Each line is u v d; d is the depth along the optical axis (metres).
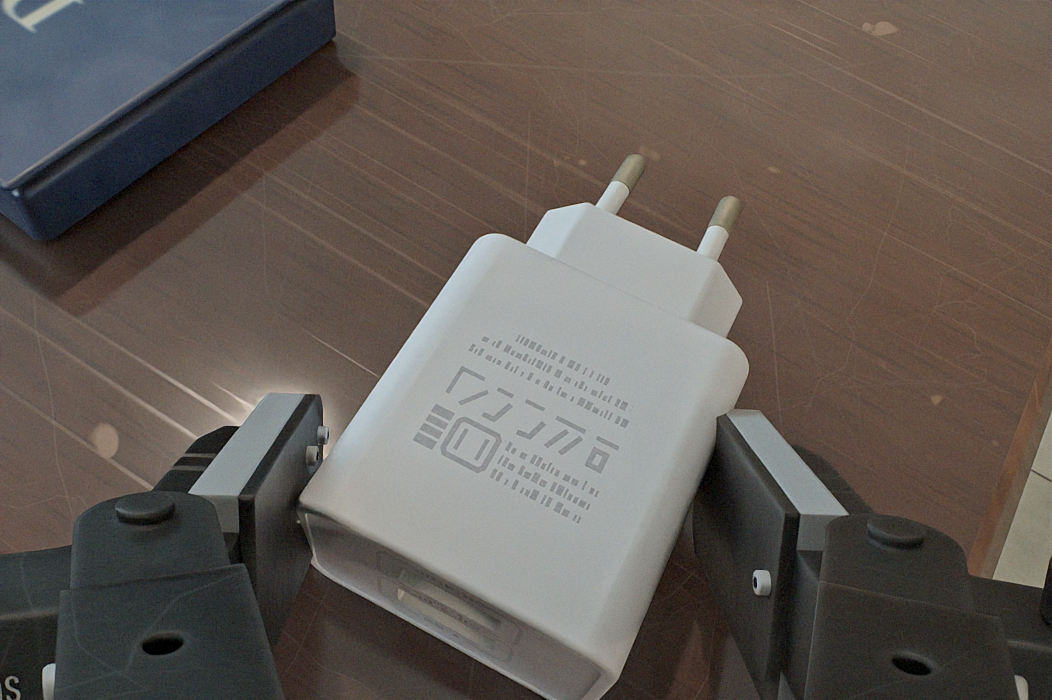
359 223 0.168
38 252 0.157
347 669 0.129
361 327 0.157
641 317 0.129
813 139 0.190
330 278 0.161
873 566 0.083
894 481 0.153
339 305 0.158
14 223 0.160
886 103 0.198
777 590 0.098
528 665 0.121
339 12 0.194
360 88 0.184
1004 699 0.056
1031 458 0.165
